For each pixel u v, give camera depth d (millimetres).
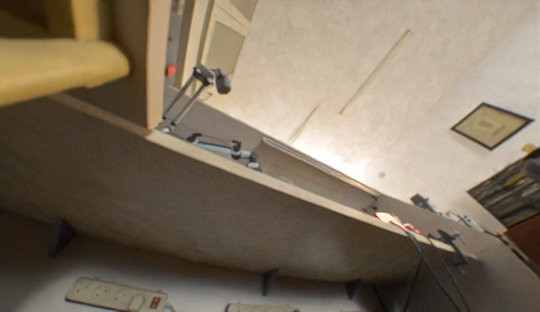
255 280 597
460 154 1502
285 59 1669
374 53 1612
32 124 167
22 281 284
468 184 1354
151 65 134
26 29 82
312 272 631
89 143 189
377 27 1456
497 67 1394
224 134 904
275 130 2271
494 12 1268
